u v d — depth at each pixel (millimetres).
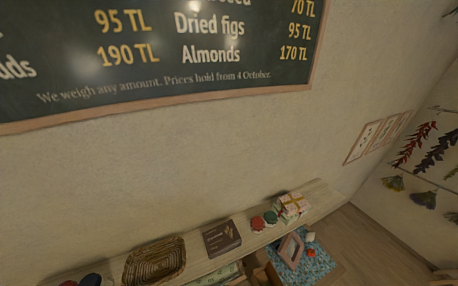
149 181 407
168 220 547
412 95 920
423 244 1339
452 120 1013
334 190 829
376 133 989
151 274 488
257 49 315
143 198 434
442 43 687
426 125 1059
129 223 470
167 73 272
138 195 419
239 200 678
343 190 1546
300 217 688
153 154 366
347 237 1747
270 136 511
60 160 275
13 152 228
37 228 332
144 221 495
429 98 1113
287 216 643
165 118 328
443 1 486
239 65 320
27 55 172
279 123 492
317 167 843
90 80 225
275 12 282
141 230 516
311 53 376
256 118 439
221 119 391
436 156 1031
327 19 342
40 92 200
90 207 371
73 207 347
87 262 497
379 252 1522
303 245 999
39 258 389
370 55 488
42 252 381
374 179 1770
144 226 510
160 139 351
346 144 844
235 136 445
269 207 757
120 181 368
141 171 378
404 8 423
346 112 637
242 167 545
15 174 247
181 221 586
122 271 496
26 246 346
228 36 277
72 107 233
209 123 383
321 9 314
